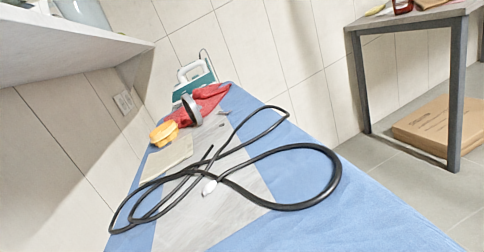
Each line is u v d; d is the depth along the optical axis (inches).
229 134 18.04
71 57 17.36
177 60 45.74
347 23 52.67
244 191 10.68
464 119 46.50
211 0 43.85
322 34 51.95
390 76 60.76
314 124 59.40
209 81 40.07
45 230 14.30
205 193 12.06
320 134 60.94
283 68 52.17
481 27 63.44
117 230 13.09
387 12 44.31
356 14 52.54
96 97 28.27
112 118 30.10
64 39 12.69
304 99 56.22
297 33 50.37
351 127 62.93
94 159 22.42
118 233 13.07
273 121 16.24
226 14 45.35
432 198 40.01
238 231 9.17
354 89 59.11
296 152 11.81
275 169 11.48
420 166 46.40
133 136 34.40
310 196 8.95
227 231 9.41
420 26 36.92
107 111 29.56
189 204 12.36
